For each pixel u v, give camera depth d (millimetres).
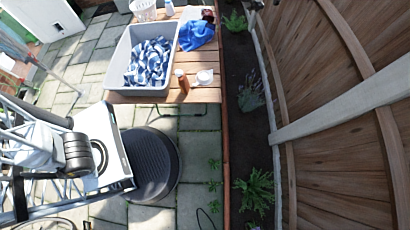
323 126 556
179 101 646
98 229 982
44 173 305
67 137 354
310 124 651
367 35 333
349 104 408
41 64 913
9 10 1156
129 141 997
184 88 604
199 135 1313
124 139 1002
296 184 804
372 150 333
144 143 993
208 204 1081
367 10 310
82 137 398
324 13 502
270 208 994
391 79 245
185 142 1293
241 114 1286
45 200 1035
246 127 1243
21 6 1161
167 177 911
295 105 874
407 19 197
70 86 1305
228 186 1036
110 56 1680
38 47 1934
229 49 1551
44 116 393
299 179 775
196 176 1187
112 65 586
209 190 1124
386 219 237
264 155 1150
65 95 1497
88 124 533
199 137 1307
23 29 1724
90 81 1553
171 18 856
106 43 1775
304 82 765
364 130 375
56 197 1058
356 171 387
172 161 971
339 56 484
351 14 377
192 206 1096
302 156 770
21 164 189
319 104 647
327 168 558
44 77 1633
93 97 1471
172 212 1076
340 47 467
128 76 649
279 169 1047
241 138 1214
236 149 1182
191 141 1295
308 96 733
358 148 393
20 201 201
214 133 1317
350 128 441
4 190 181
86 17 2105
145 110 1404
